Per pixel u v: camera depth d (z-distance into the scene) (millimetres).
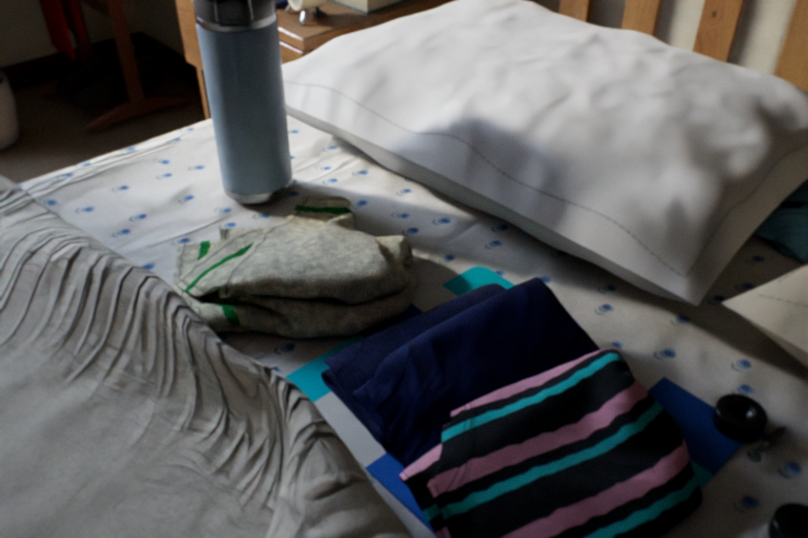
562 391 568
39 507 514
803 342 573
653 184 689
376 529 445
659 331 683
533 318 624
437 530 507
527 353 610
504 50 877
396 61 874
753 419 578
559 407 562
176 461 543
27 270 672
